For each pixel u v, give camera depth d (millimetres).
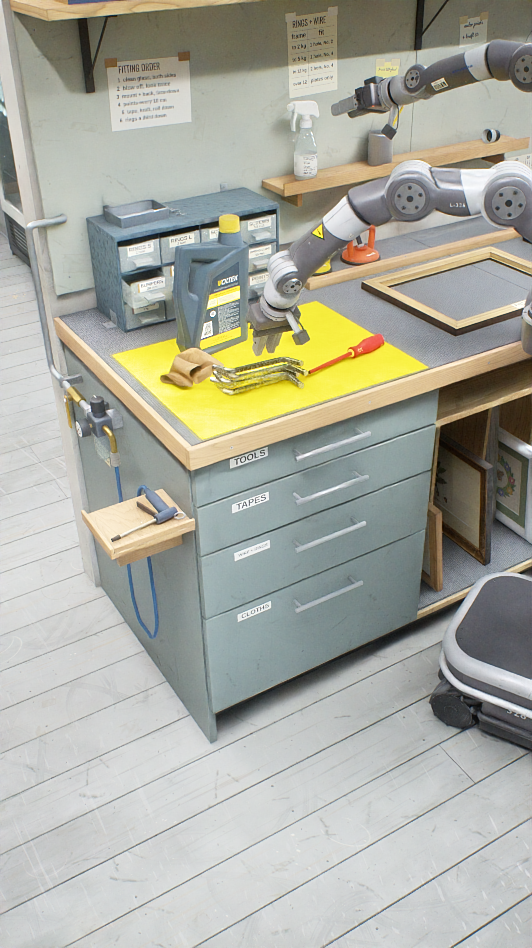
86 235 2223
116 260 2103
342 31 2320
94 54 2029
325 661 2342
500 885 1950
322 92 2374
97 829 2086
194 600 2046
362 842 2045
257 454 1877
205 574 1964
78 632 2633
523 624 2266
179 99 2181
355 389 1941
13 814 2124
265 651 2195
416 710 2364
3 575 2856
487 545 2605
